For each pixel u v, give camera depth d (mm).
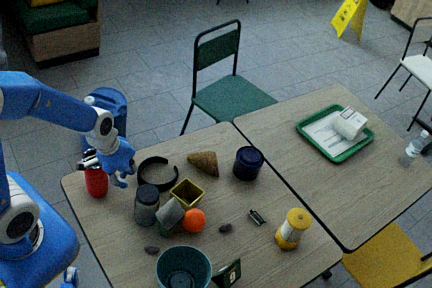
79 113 780
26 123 2498
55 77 2864
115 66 3076
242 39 3696
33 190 948
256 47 3642
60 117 728
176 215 1310
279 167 1605
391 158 1773
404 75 3868
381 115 3284
